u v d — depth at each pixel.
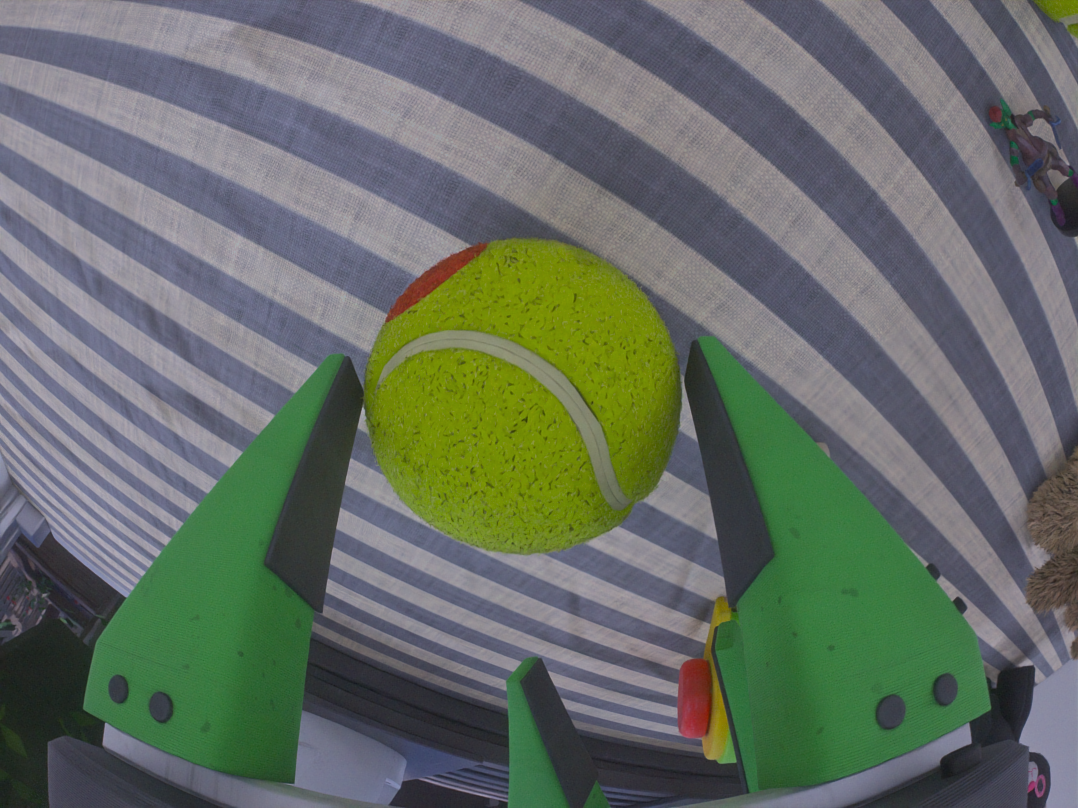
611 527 0.095
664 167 0.105
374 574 0.219
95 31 0.074
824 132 0.091
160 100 0.097
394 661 0.280
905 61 0.072
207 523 0.065
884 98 0.081
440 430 0.078
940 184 0.089
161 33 0.082
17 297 0.146
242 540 0.062
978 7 0.050
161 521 0.232
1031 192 0.078
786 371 0.132
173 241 0.127
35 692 0.531
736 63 0.086
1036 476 0.138
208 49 0.088
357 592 0.232
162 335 0.151
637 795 0.327
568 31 0.087
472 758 0.263
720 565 0.186
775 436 0.071
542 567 0.198
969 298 0.106
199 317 0.145
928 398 0.129
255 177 0.114
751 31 0.080
